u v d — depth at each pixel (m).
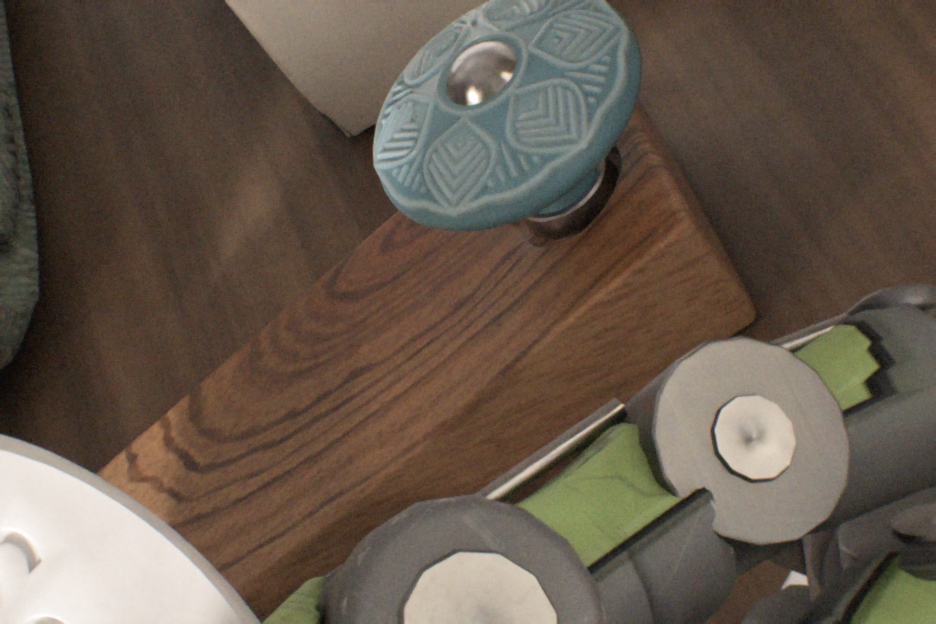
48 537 0.407
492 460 0.431
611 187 0.429
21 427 0.506
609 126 0.403
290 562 0.433
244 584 0.436
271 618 0.216
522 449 0.431
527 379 0.422
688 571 0.221
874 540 0.243
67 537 0.407
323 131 0.515
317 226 0.498
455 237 0.445
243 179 0.518
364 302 0.452
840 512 0.233
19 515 0.407
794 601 0.286
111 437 0.491
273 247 0.501
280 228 0.503
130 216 0.529
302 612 0.213
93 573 0.406
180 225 0.519
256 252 0.503
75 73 0.569
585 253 0.422
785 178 0.444
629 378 0.428
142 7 0.572
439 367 0.431
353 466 0.433
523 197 0.403
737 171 0.451
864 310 0.241
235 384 0.464
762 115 0.456
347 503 0.429
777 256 0.435
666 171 0.422
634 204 0.420
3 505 0.407
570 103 0.404
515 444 0.430
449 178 0.408
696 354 0.227
